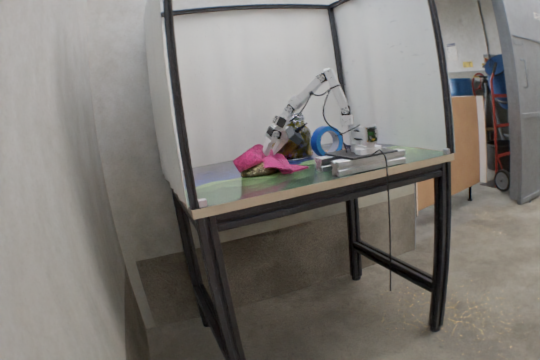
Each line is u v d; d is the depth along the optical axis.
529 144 2.385
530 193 2.490
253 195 0.907
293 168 1.169
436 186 1.173
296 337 1.434
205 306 1.343
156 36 0.924
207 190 1.031
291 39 1.565
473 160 2.584
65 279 0.526
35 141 0.495
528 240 1.851
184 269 1.606
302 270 1.825
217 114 1.504
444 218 1.172
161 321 1.603
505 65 2.377
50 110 0.618
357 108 1.623
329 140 1.710
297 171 1.135
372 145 1.022
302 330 1.479
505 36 2.276
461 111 2.420
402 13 1.186
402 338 1.301
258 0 1.512
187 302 1.636
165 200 1.527
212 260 0.902
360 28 1.450
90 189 1.006
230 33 1.456
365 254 1.696
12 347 0.248
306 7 1.533
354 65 1.561
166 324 1.615
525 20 2.214
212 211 0.861
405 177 1.085
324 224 1.825
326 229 1.834
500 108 4.295
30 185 0.442
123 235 1.482
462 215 2.486
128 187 1.459
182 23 1.378
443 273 1.224
